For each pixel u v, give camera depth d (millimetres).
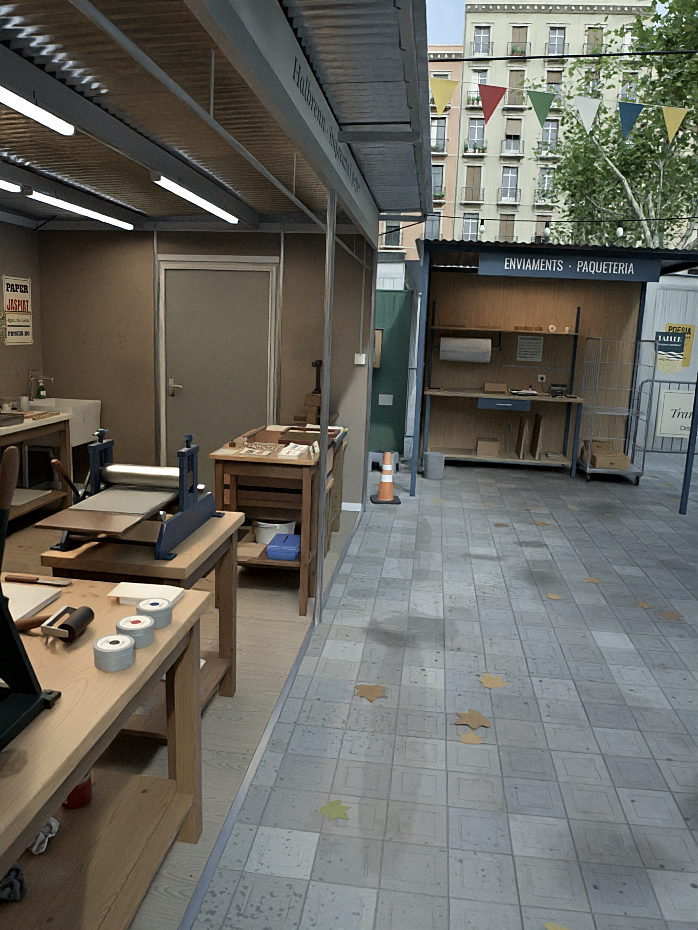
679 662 3413
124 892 1663
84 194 4804
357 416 5930
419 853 2085
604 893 1940
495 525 5806
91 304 6043
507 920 1842
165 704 2532
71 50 2348
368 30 2216
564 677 3229
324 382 3474
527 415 8554
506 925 1825
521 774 2490
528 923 1830
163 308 5934
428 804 2316
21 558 4526
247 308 5872
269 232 5729
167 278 5910
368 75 2653
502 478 7738
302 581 3778
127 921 1579
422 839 2145
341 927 1801
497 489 7173
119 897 1646
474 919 1841
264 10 1846
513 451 8603
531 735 2743
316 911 1854
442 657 3394
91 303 6041
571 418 8491
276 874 1979
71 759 1219
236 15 1611
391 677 3179
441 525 5758
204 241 5812
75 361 6162
